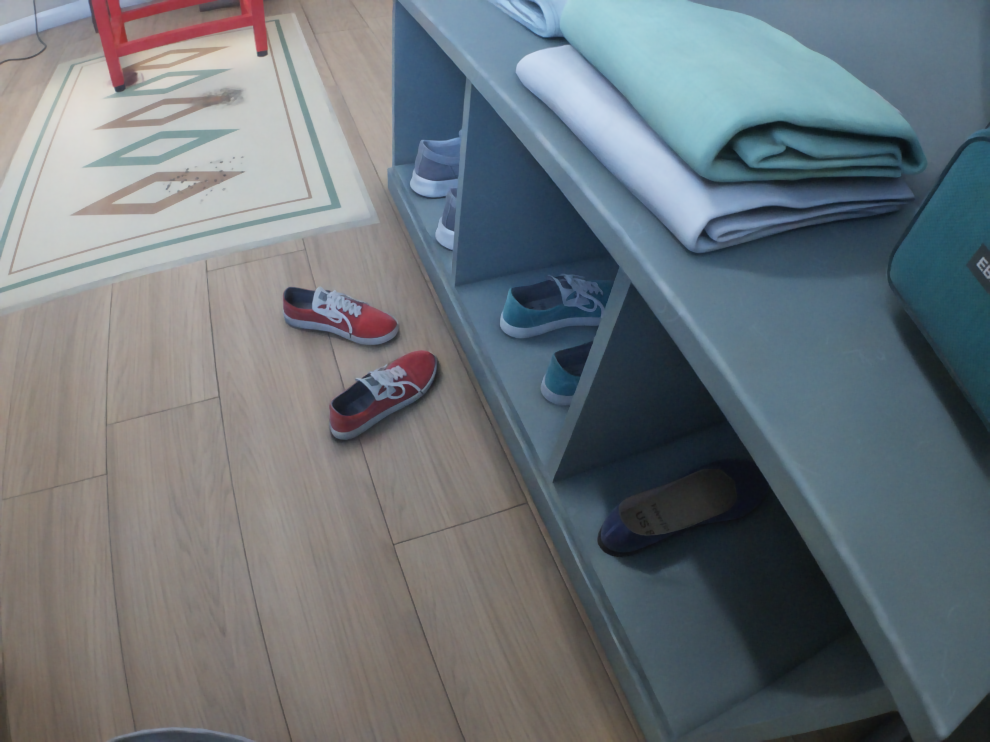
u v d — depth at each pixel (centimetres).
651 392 60.6
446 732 57.1
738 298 34.9
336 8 182.0
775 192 36.4
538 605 67.1
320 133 125.2
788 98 31.8
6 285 90.2
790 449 28.2
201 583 64.3
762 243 38.8
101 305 89.6
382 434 79.8
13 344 82.8
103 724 51.8
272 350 86.9
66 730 50.2
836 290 36.6
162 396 80.0
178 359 84.3
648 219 38.9
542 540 72.3
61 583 61.1
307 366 85.7
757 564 64.8
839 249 39.8
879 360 32.9
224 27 139.1
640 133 38.3
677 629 59.5
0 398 76.1
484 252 85.5
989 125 28.1
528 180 77.6
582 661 63.1
